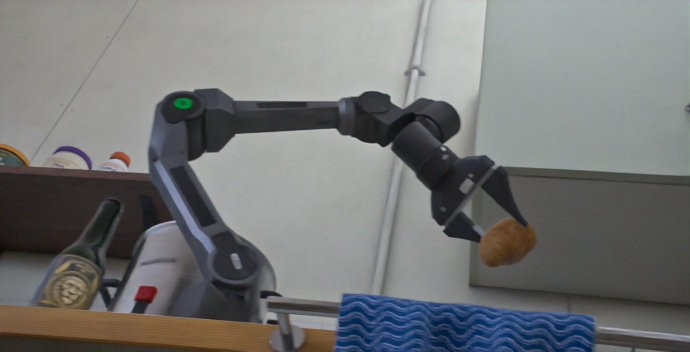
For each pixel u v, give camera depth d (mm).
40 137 2017
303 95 2068
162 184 1061
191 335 782
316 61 2174
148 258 1248
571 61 1570
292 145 1927
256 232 1727
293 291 1602
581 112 1457
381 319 692
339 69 2139
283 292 1602
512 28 1667
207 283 901
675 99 1463
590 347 658
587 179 1361
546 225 1441
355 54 2184
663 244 1425
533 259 1502
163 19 2382
